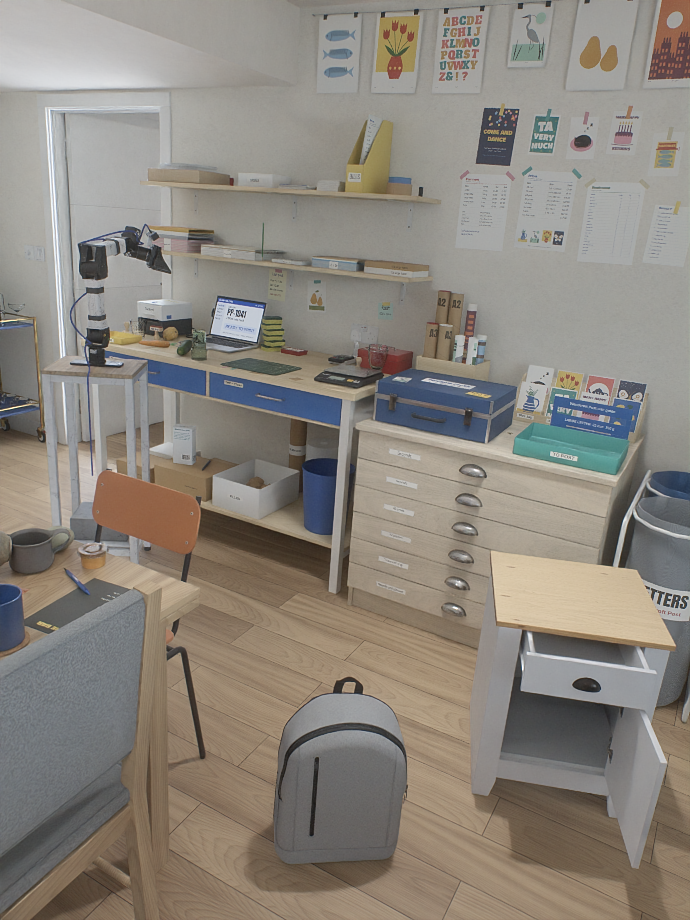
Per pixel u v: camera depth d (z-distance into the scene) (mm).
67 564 1591
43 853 1198
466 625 2685
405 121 3019
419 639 2758
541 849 1857
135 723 1279
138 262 4735
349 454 2857
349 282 3342
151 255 3025
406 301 3226
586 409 2655
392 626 2833
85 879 1681
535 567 2138
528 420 2878
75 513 3041
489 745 1962
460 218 3009
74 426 3080
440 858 1808
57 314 4356
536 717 2143
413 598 2772
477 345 2923
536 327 2970
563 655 1886
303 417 2894
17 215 4329
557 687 1739
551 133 2752
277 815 1740
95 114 4342
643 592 2035
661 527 2272
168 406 4096
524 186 2850
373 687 2453
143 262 4772
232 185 3378
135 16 2374
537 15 2659
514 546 2506
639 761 1690
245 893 1676
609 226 2735
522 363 3038
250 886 1695
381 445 2667
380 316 3308
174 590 1517
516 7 2687
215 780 2002
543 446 2400
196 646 2608
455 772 2098
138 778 1341
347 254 3310
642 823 1628
